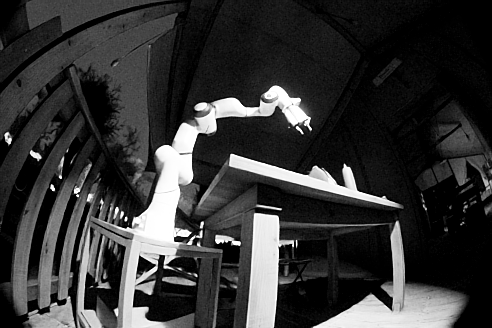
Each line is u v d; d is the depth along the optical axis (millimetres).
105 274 701
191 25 1734
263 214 339
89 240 362
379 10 1037
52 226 281
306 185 370
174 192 595
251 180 358
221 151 3134
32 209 191
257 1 1596
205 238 778
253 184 376
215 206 582
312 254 2332
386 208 607
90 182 565
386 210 651
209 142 2987
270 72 2262
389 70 1429
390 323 250
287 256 2698
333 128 2758
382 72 1561
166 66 1192
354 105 2300
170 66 1330
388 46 1551
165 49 970
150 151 2968
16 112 109
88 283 458
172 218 556
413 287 451
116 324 196
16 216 550
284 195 410
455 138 1897
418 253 765
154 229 476
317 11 1402
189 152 737
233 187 401
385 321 289
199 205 606
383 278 987
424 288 335
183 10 842
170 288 1173
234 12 1697
